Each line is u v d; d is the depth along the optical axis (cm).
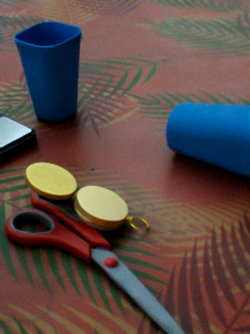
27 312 44.1
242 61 77.2
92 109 69.7
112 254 47.4
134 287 44.3
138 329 42.0
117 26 91.6
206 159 56.4
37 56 62.5
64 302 44.6
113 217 49.8
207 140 55.1
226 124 54.0
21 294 45.6
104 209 50.4
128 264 47.4
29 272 47.5
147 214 52.4
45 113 66.9
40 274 47.2
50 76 63.5
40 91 65.3
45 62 62.5
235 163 54.3
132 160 59.9
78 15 97.2
